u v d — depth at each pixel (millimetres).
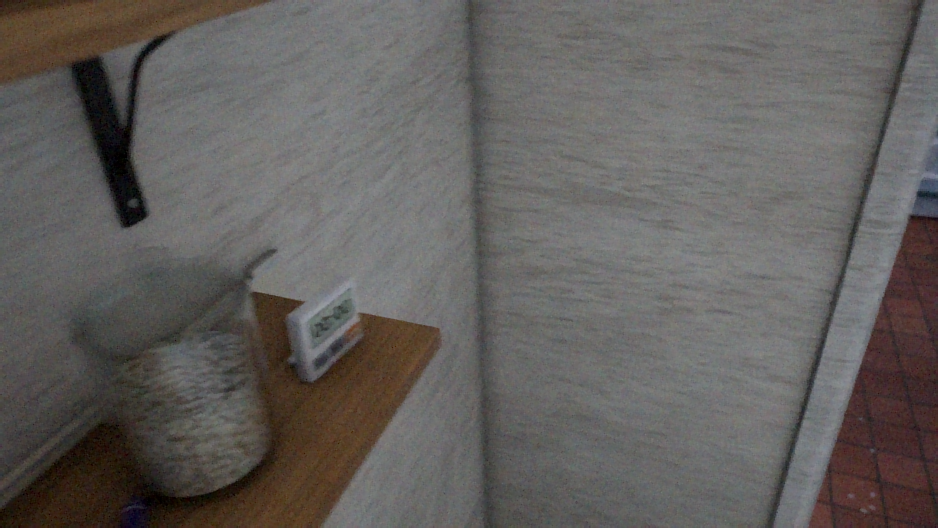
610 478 1527
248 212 661
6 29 215
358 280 896
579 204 1223
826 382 1202
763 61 1003
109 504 448
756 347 1237
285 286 723
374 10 829
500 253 1335
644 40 1048
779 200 1094
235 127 625
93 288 505
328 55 750
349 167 829
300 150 727
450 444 1374
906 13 913
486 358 1483
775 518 1393
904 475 2270
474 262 1342
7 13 218
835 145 1024
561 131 1168
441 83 1055
